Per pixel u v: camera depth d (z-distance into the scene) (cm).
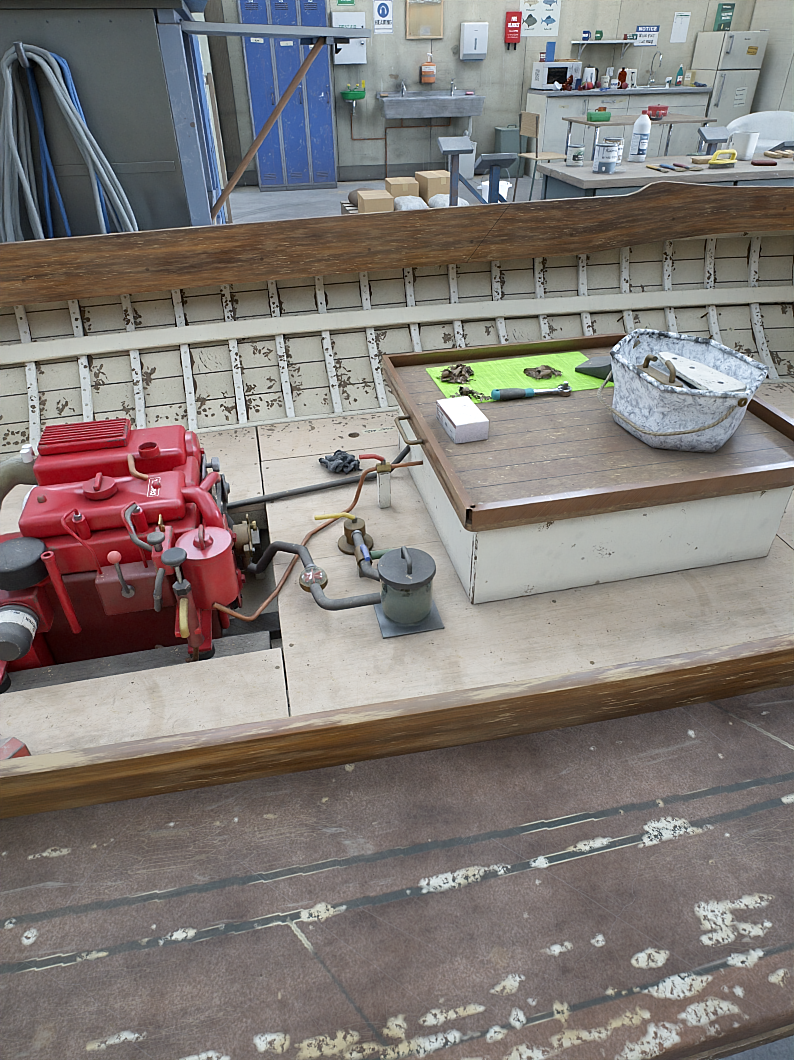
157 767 46.9
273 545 145.7
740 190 199.1
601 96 789.0
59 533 123.2
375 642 126.7
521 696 49.5
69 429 138.7
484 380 170.0
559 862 44.9
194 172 232.6
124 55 210.7
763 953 40.9
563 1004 39.0
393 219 193.2
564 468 134.8
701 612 132.3
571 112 791.6
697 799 48.2
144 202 234.4
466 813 47.4
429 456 139.5
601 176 335.1
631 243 208.5
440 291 221.0
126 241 178.7
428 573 123.9
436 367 177.2
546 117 788.7
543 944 41.3
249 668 121.7
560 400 160.4
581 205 200.4
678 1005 38.9
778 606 133.5
